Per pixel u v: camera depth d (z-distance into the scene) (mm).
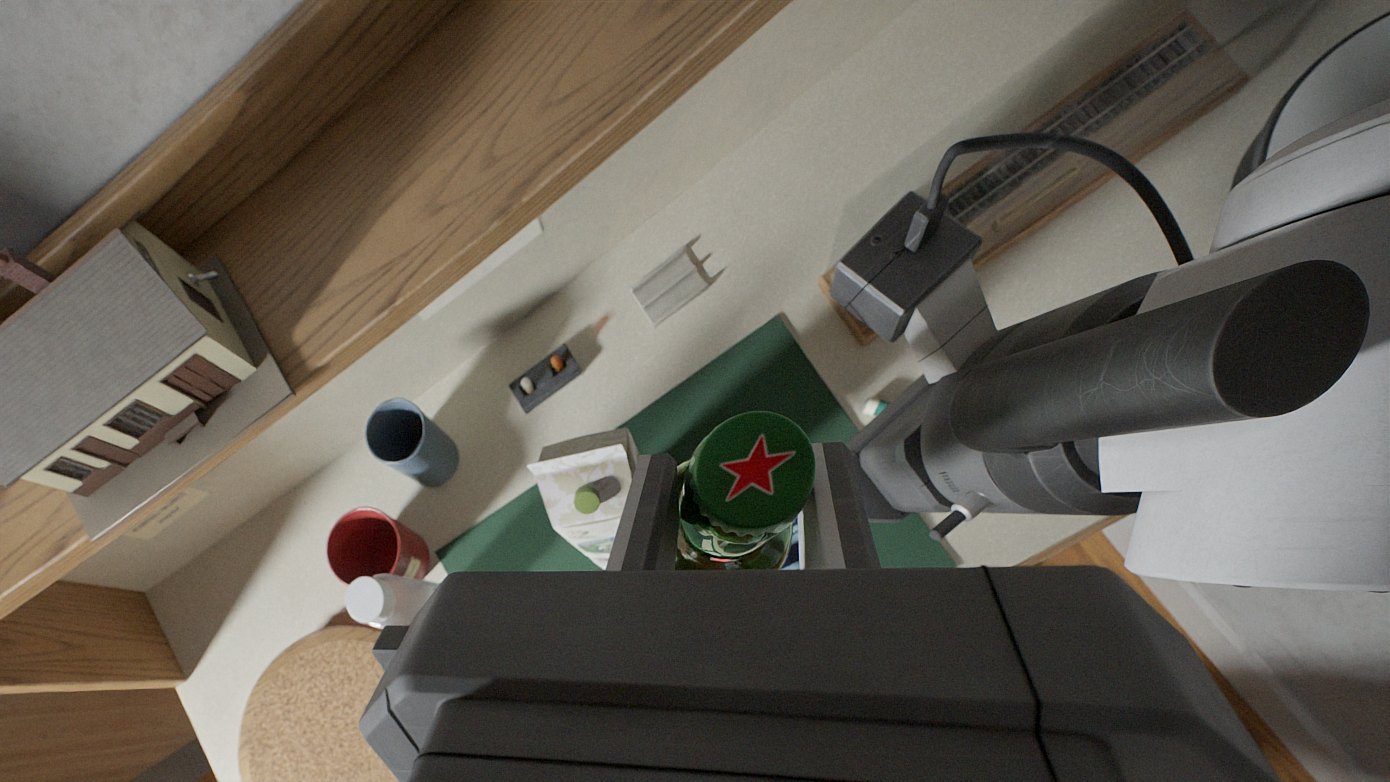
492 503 702
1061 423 202
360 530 696
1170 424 176
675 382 658
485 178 411
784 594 82
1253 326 155
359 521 682
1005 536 576
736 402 638
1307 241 171
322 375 446
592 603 87
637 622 83
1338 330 156
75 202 435
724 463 115
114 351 393
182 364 410
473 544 702
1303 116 509
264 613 768
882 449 336
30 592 502
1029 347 248
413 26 418
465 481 711
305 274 442
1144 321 176
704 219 659
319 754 698
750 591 83
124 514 463
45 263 433
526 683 80
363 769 684
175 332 391
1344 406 169
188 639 792
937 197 253
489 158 411
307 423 679
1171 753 64
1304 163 172
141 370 399
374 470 741
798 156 640
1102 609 72
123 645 736
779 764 68
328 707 699
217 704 776
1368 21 541
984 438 236
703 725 73
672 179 643
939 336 281
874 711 69
